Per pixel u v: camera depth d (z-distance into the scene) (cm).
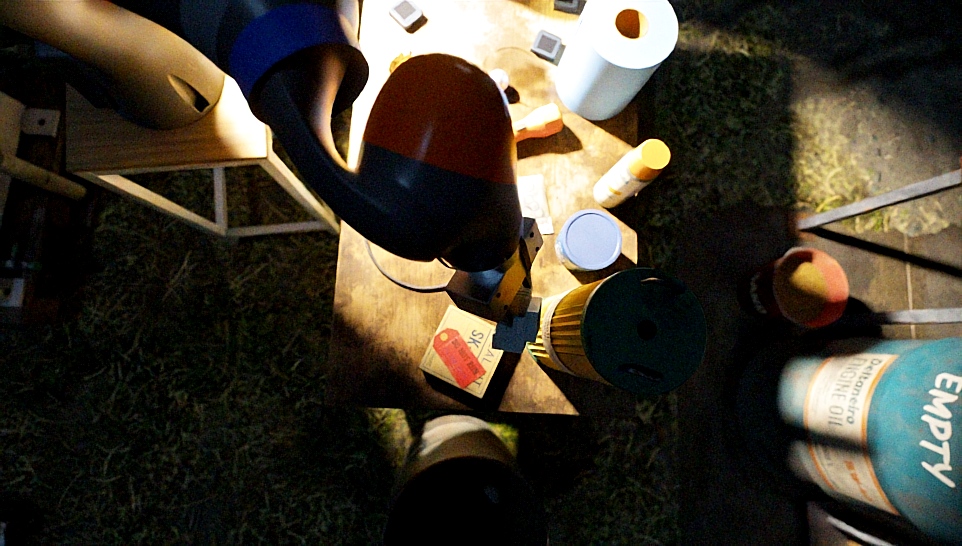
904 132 202.5
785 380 157.5
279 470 160.1
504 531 140.1
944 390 109.4
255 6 32.3
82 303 161.8
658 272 53.6
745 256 186.8
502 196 39.1
